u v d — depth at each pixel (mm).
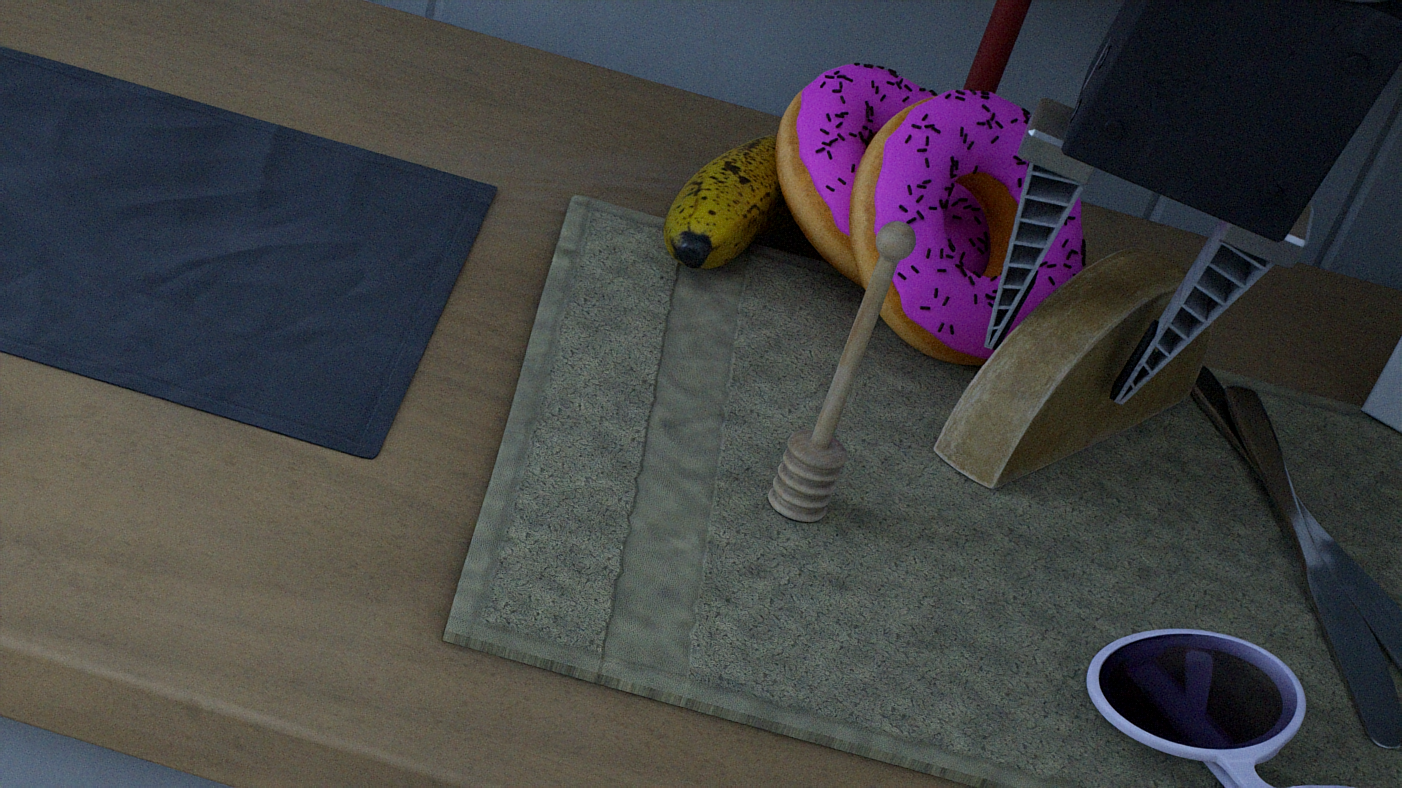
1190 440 860
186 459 729
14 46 941
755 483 776
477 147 950
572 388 803
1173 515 814
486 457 764
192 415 750
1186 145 705
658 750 659
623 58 1104
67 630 651
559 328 835
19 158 863
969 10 1053
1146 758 695
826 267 915
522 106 991
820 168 869
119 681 641
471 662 675
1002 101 862
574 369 813
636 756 655
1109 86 702
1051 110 750
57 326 776
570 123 987
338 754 637
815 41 1078
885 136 843
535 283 867
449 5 1109
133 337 779
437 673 668
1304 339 958
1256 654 708
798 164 876
